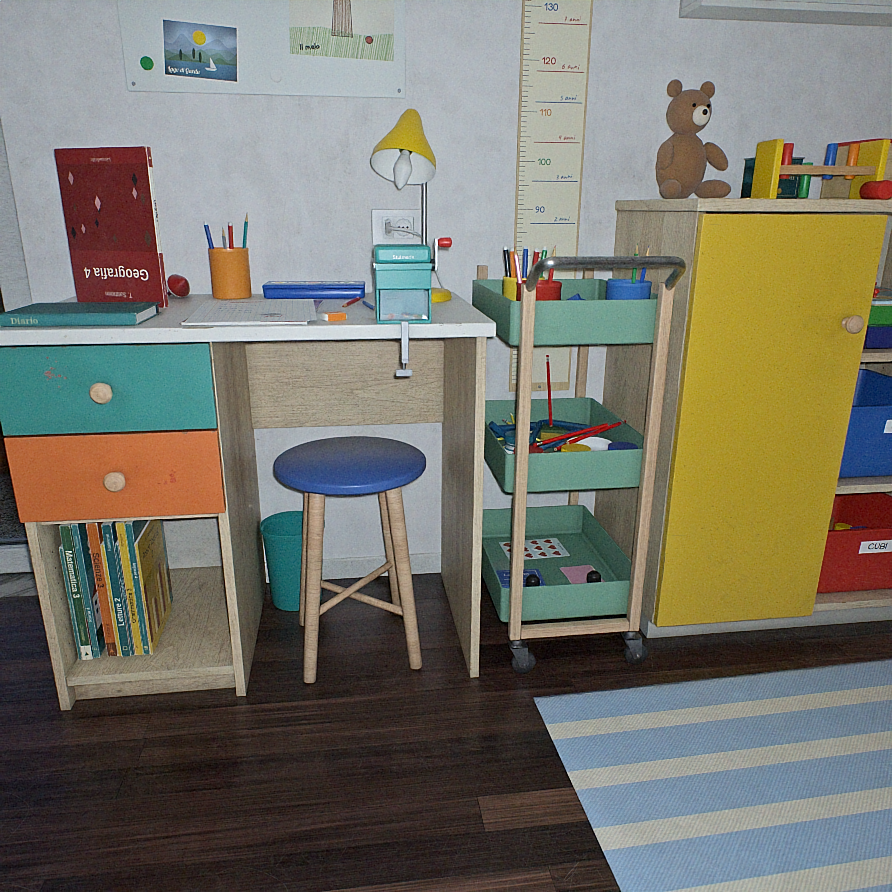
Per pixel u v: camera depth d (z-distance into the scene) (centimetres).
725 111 163.8
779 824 112.4
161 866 105.0
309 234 160.0
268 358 162.2
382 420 170.3
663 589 151.1
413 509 184.2
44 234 152.8
